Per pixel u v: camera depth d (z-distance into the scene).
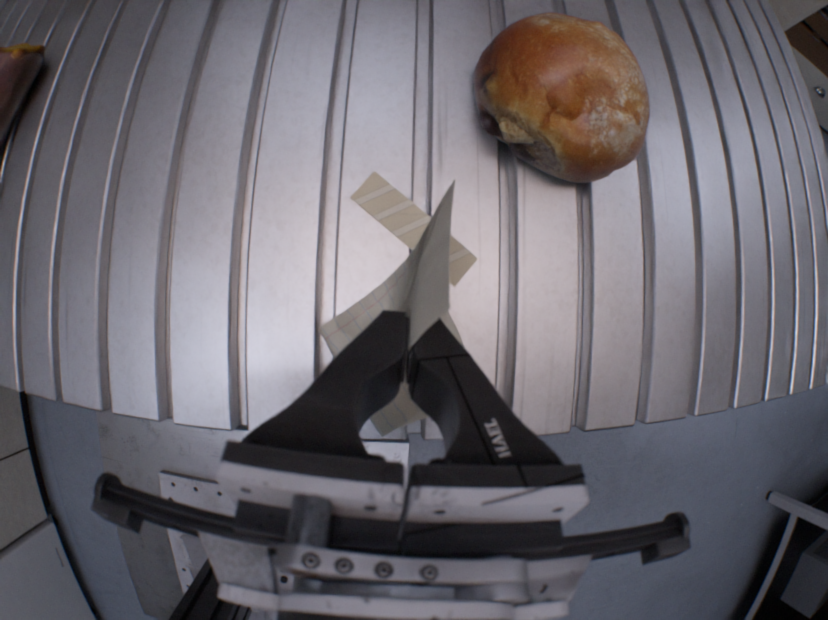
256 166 0.202
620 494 0.998
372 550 0.084
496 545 0.085
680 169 0.222
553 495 0.083
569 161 0.184
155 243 0.197
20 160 0.185
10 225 0.185
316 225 0.204
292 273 0.203
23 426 0.770
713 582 1.047
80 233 0.192
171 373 0.197
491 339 0.211
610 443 0.994
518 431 0.108
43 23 0.182
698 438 1.022
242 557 0.081
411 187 0.208
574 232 0.215
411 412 0.190
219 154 0.200
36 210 0.188
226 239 0.200
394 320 0.142
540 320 0.213
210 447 0.458
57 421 0.867
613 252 0.217
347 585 0.071
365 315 0.203
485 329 0.211
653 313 0.221
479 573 0.070
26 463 0.746
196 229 0.199
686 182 0.223
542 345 0.213
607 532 0.092
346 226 0.205
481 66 0.187
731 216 0.226
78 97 0.190
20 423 0.758
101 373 0.196
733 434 1.038
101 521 0.874
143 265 0.196
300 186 0.204
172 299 0.198
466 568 0.071
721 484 1.036
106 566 0.869
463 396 0.117
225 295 0.200
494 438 0.106
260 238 0.202
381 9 0.207
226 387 0.200
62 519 0.857
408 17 0.208
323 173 0.205
